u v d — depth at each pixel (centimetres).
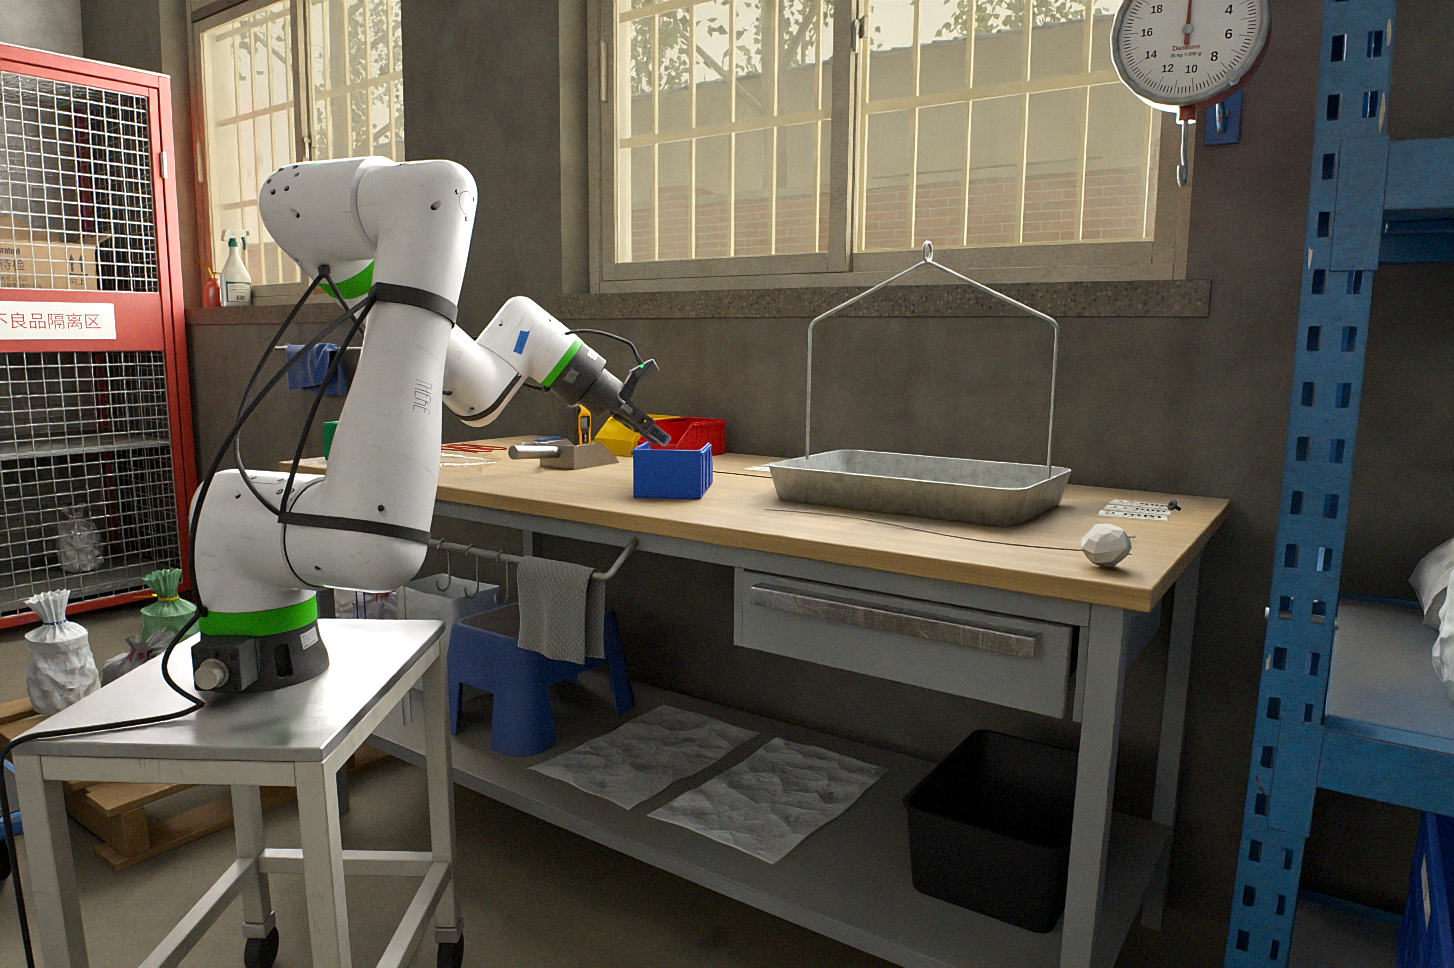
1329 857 147.6
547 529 145.0
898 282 187.9
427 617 204.7
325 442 183.4
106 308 309.7
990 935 124.5
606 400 159.6
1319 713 85.2
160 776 94.2
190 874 170.0
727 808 158.3
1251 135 141.3
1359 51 76.9
